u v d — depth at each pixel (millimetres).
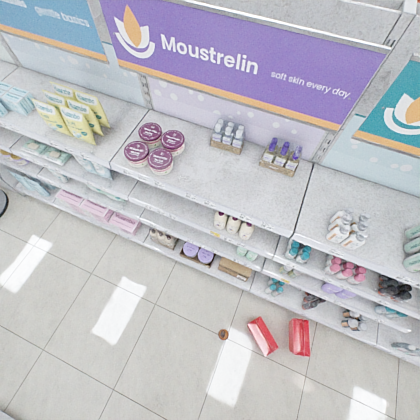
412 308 1215
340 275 1239
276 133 1148
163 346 1833
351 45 618
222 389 1720
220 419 1646
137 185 1514
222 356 1809
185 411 1663
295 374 1765
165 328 1887
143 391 1709
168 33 786
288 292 1835
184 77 899
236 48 739
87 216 2093
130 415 1649
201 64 829
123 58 939
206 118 1246
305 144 1133
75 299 1972
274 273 1583
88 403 1675
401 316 1371
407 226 1056
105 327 1885
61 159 1569
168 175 1159
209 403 1684
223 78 839
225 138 1158
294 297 1820
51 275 2054
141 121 1312
